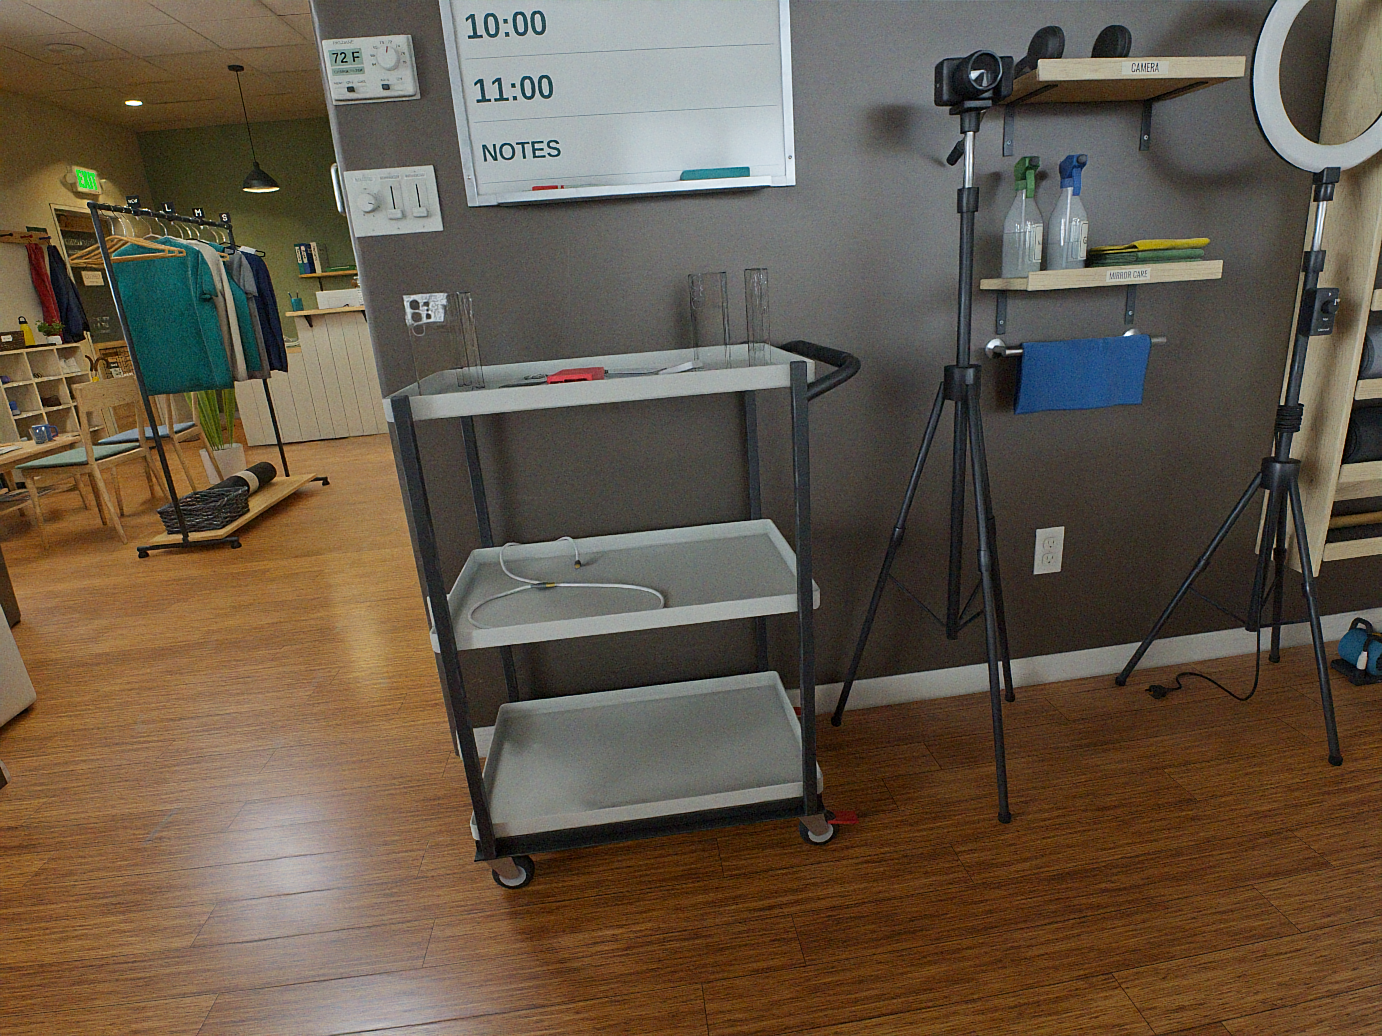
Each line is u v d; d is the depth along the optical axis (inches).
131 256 118.20
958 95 46.63
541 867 52.58
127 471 209.80
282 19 180.26
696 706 62.51
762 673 64.81
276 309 154.96
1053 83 49.07
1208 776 56.15
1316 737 59.36
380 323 54.46
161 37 183.15
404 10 48.63
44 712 78.40
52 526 155.66
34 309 213.60
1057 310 60.25
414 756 66.66
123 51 189.00
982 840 51.92
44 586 118.39
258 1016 42.26
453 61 49.44
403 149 51.18
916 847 51.81
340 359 227.62
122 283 128.73
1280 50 48.39
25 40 174.28
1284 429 57.16
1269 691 66.18
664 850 53.39
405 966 45.16
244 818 59.67
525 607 49.78
